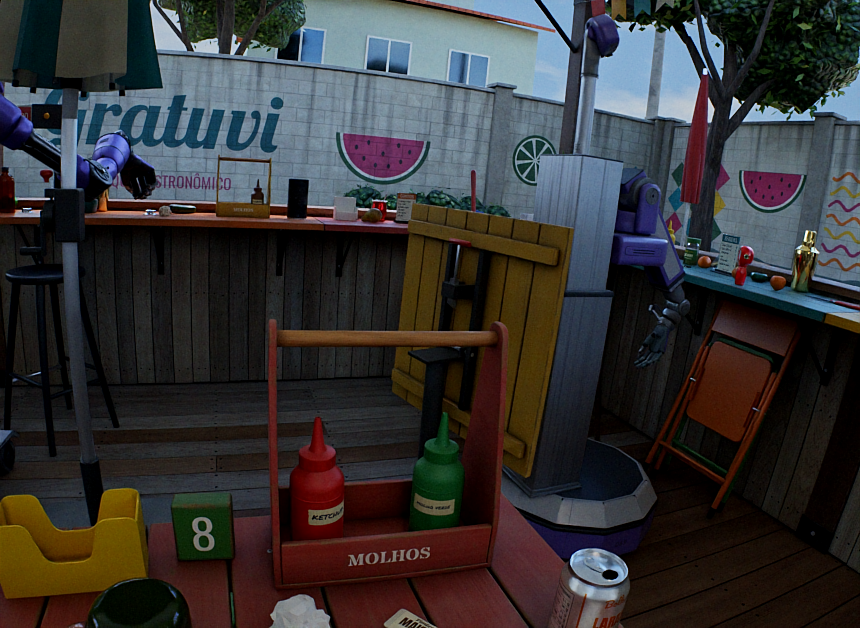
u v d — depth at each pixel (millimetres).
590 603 456
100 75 1340
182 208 2540
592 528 1658
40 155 1527
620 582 460
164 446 2209
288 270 2942
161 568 570
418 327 1877
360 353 3217
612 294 1615
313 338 564
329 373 3180
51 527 532
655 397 2720
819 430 1870
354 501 698
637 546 1744
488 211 8420
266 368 3035
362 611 553
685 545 1860
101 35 1051
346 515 700
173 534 633
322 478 592
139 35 1211
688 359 2517
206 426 2442
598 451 2038
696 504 2143
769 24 5889
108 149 1907
